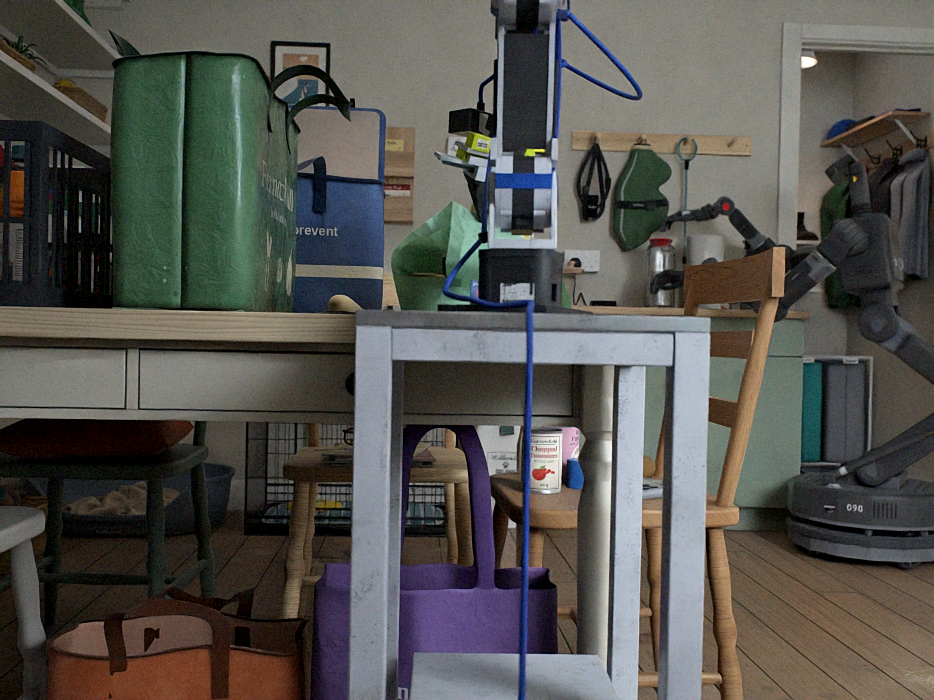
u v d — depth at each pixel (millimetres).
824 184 5331
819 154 5326
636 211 3796
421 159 3795
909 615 2480
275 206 1399
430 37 3790
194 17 3733
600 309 3427
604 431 1274
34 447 1848
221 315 1222
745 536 3451
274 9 3751
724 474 1531
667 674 914
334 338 1231
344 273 1786
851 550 2980
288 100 3753
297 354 1266
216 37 3739
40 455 1862
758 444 3494
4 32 3197
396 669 1197
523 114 1051
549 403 1288
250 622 1486
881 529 2939
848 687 1948
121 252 1229
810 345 5339
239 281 1229
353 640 906
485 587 1336
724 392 3483
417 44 3788
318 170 1764
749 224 3552
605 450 1281
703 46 3859
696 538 912
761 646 2200
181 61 1229
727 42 3865
